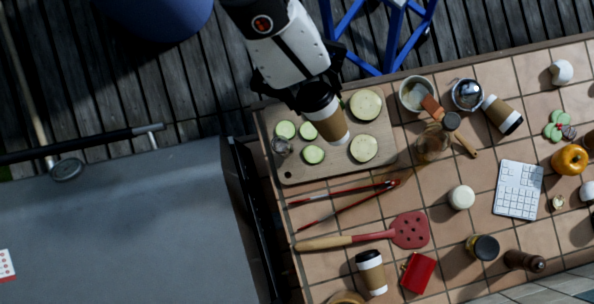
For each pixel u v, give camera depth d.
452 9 1.937
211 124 1.751
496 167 1.023
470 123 1.012
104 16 1.684
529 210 1.025
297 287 1.132
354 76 1.854
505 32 1.979
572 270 1.038
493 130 1.022
